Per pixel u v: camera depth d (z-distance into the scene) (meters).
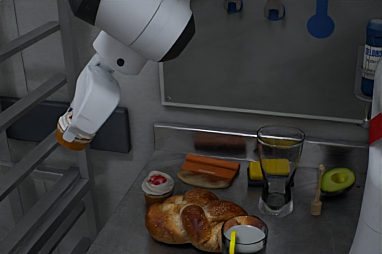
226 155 1.162
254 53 1.043
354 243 0.749
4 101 1.277
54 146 1.072
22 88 1.270
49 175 1.234
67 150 1.320
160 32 0.647
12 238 0.974
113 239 0.912
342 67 1.003
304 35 0.996
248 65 1.059
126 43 0.670
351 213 0.958
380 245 0.689
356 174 1.085
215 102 1.119
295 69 1.033
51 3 1.140
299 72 1.034
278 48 1.024
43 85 1.055
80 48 1.172
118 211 0.991
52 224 1.045
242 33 1.031
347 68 1.000
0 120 0.901
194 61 1.089
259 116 1.122
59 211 1.081
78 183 1.182
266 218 0.956
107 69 0.835
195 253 0.871
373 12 0.936
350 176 1.012
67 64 1.073
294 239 0.895
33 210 1.061
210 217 0.870
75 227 1.442
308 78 1.034
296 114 1.077
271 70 1.049
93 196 1.231
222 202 0.885
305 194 1.024
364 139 1.074
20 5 1.165
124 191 1.327
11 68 1.254
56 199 1.102
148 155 1.253
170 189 1.000
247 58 1.052
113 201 1.354
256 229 0.720
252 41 1.033
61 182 1.162
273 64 1.042
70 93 1.105
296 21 0.988
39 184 1.403
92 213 1.247
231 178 1.076
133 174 1.293
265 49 1.032
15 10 1.175
